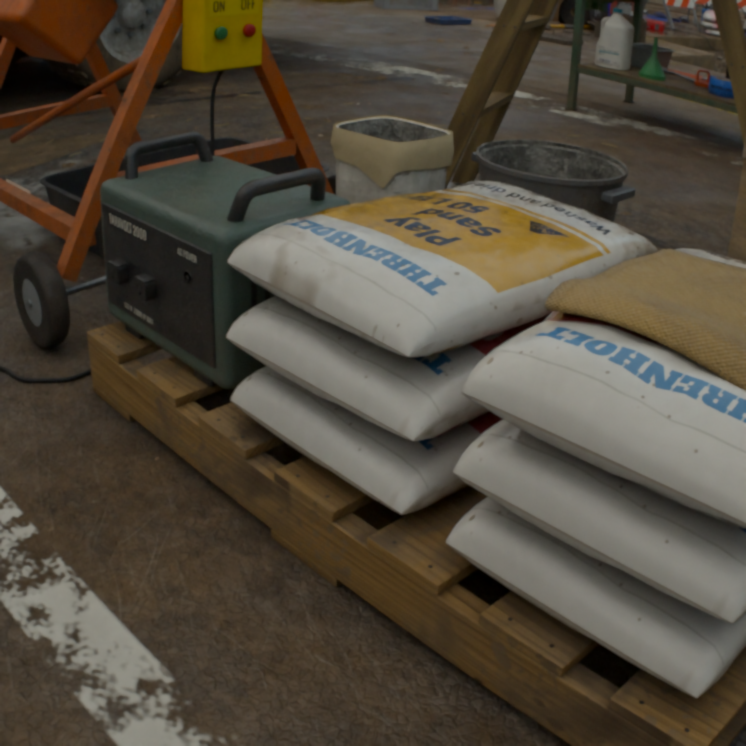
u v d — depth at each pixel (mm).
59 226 1788
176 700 982
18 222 2420
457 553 1065
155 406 1416
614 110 4267
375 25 7002
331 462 1145
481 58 2290
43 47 1846
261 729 954
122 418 1525
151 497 1331
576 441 833
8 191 1972
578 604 904
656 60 3813
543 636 941
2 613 1077
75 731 920
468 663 1016
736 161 3536
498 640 963
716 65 8075
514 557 960
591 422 823
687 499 765
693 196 2961
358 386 1075
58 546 1211
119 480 1364
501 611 976
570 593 912
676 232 2582
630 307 912
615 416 812
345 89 4281
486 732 964
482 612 975
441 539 1088
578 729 908
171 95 4083
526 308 1089
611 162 1769
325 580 1191
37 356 1711
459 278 1059
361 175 1675
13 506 1282
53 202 2281
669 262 1083
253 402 1249
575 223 1257
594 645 941
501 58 2269
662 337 874
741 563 779
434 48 5847
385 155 1608
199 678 1017
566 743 947
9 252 2212
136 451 1438
